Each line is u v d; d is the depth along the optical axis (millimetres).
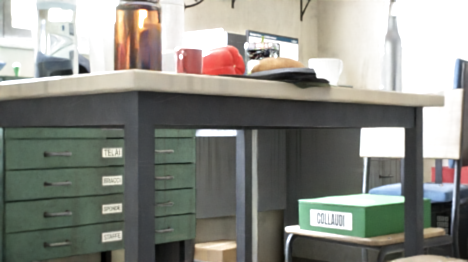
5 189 2736
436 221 4294
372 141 2540
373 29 5033
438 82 4694
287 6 5105
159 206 3245
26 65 3594
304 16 5248
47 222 2868
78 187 2976
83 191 2993
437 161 4225
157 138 3291
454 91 2299
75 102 1278
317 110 1507
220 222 4599
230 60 1678
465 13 4553
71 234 2951
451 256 4239
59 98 1312
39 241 2843
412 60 4824
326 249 4676
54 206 2893
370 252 4497
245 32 4447
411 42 4813
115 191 3113
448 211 4243
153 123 1174
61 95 1285
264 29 4922
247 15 4796
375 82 5020
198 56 1431
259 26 4884
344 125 1579
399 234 2156
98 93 1228
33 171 2825
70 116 1288
